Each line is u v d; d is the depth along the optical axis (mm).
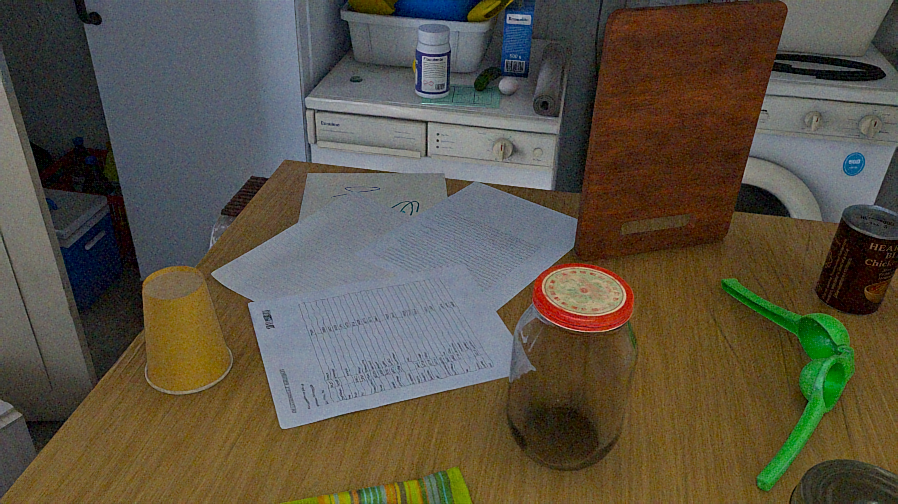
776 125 1706
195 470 719
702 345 897
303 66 1845
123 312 2484
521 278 997
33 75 2805
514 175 1837
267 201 1144
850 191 1771
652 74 909
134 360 843
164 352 781
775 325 933
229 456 735
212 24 1816
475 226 1101
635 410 804
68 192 2512
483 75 1868
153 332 775
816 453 763
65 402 2033
